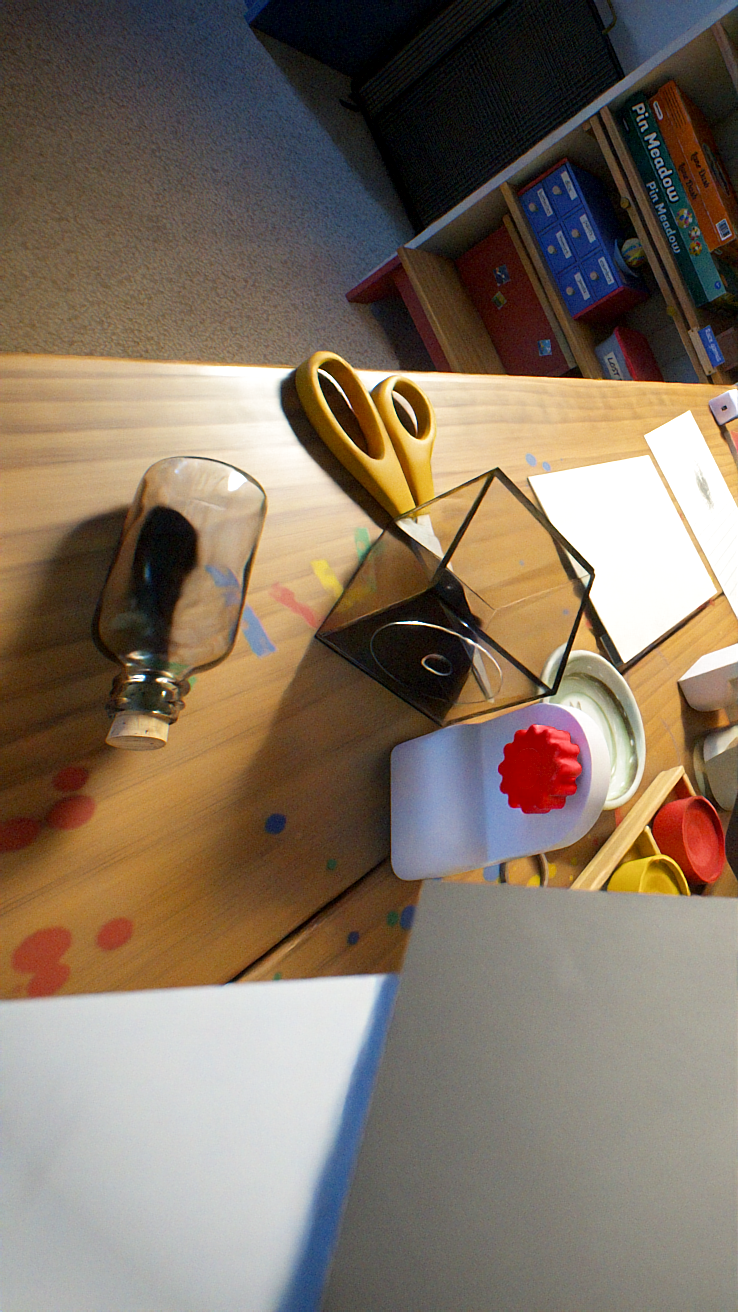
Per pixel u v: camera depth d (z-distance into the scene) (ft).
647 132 4.730
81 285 3.783
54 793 0.713
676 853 1.468
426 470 1.277
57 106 3.996
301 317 5.017
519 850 0.961
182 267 4.338
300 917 0.875
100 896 0.717
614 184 5.773
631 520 1.942
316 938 0.883
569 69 5.890
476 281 5.684
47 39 4.077
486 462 1.500
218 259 4.581
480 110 6.219
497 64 6.075
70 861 0.706
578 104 5.711
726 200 4.814
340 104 6.193
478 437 1.505
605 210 5.268
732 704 2.072
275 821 0.887
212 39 5.164
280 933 0.850
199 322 4.313
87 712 0.759
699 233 4.784
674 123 4.673
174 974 0.747
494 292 5.658
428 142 6.448
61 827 0.708
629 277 5.236
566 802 0.944
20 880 0.670
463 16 5.841
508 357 5.764
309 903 0.890
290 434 1.099
